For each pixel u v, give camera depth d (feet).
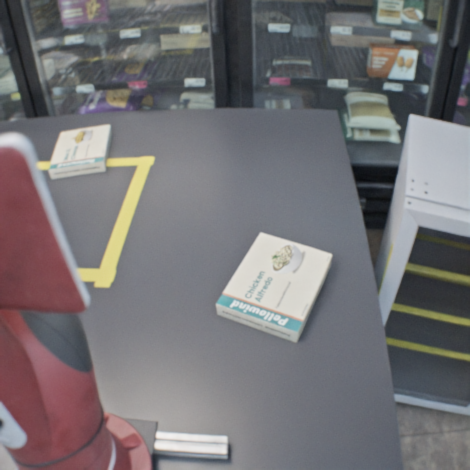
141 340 2.753
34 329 1.348
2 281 1.039
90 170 4.034
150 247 3.341
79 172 4.027
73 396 1.442
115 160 4.200
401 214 3.227
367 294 2.966
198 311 2.909
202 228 3.474
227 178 3.926
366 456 2.169
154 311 2.915
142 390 2.501
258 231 3.434
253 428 2.325
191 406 2.428
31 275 1.020
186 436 2.199
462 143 3.703
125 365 2.622
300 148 4.247
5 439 1.300
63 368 1.405
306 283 2.904
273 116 4.711
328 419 2.343
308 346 2.695
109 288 3.062
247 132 4.480
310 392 2.470
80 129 4.691
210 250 3.303
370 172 5.826
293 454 2.206
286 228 3.450
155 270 3.175
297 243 3.331
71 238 3.437
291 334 2.674
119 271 3.175
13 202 0.863
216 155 4.192
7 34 4.546
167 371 2.593
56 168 3.958
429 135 3.786
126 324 2.842
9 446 1.341
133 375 2.573
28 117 5.386
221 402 2.444
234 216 3.564
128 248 3.340
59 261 0.998
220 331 2.794
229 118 4.700
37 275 1.020
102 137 4.309
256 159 4.126
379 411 2.356
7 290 1.065
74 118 4.894
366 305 2.900
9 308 1.133
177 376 2.568
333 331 2.766
